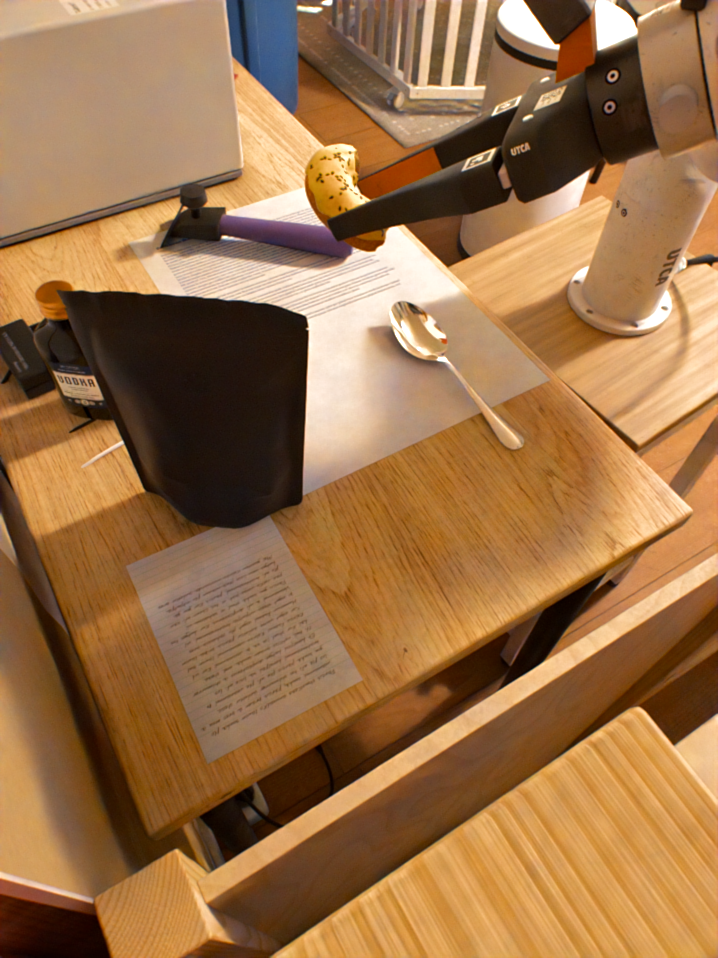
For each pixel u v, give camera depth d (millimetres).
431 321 742
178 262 806
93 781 481
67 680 561
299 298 776
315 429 669
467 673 1294
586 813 93
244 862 370
